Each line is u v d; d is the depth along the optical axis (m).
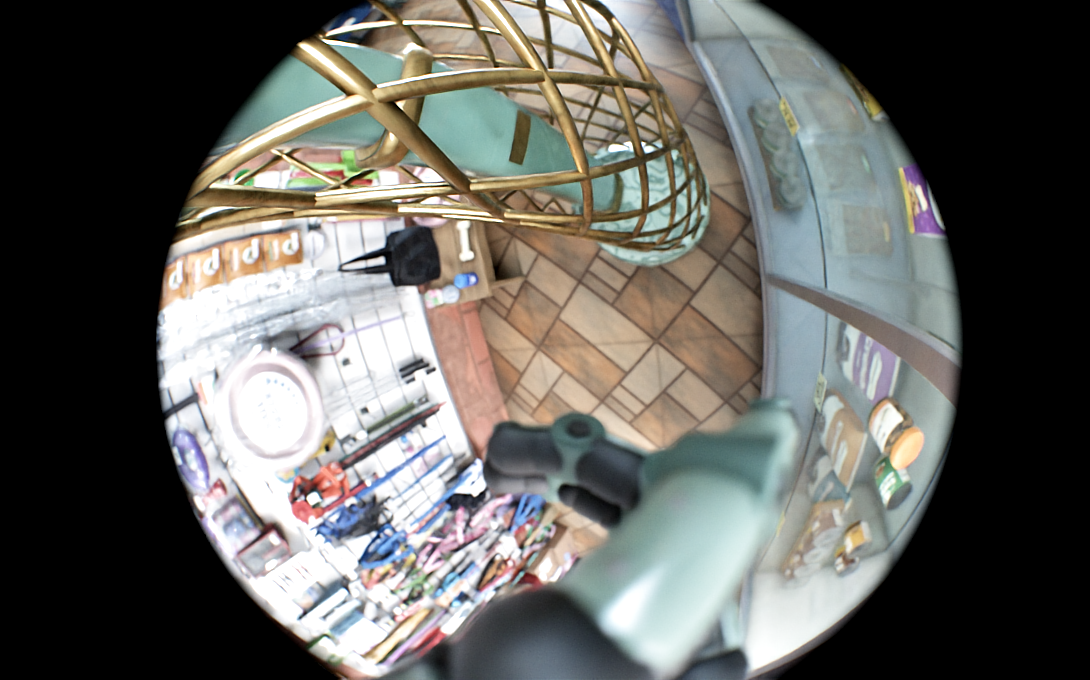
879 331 0.137
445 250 0.940
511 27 0.060
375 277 0.748
